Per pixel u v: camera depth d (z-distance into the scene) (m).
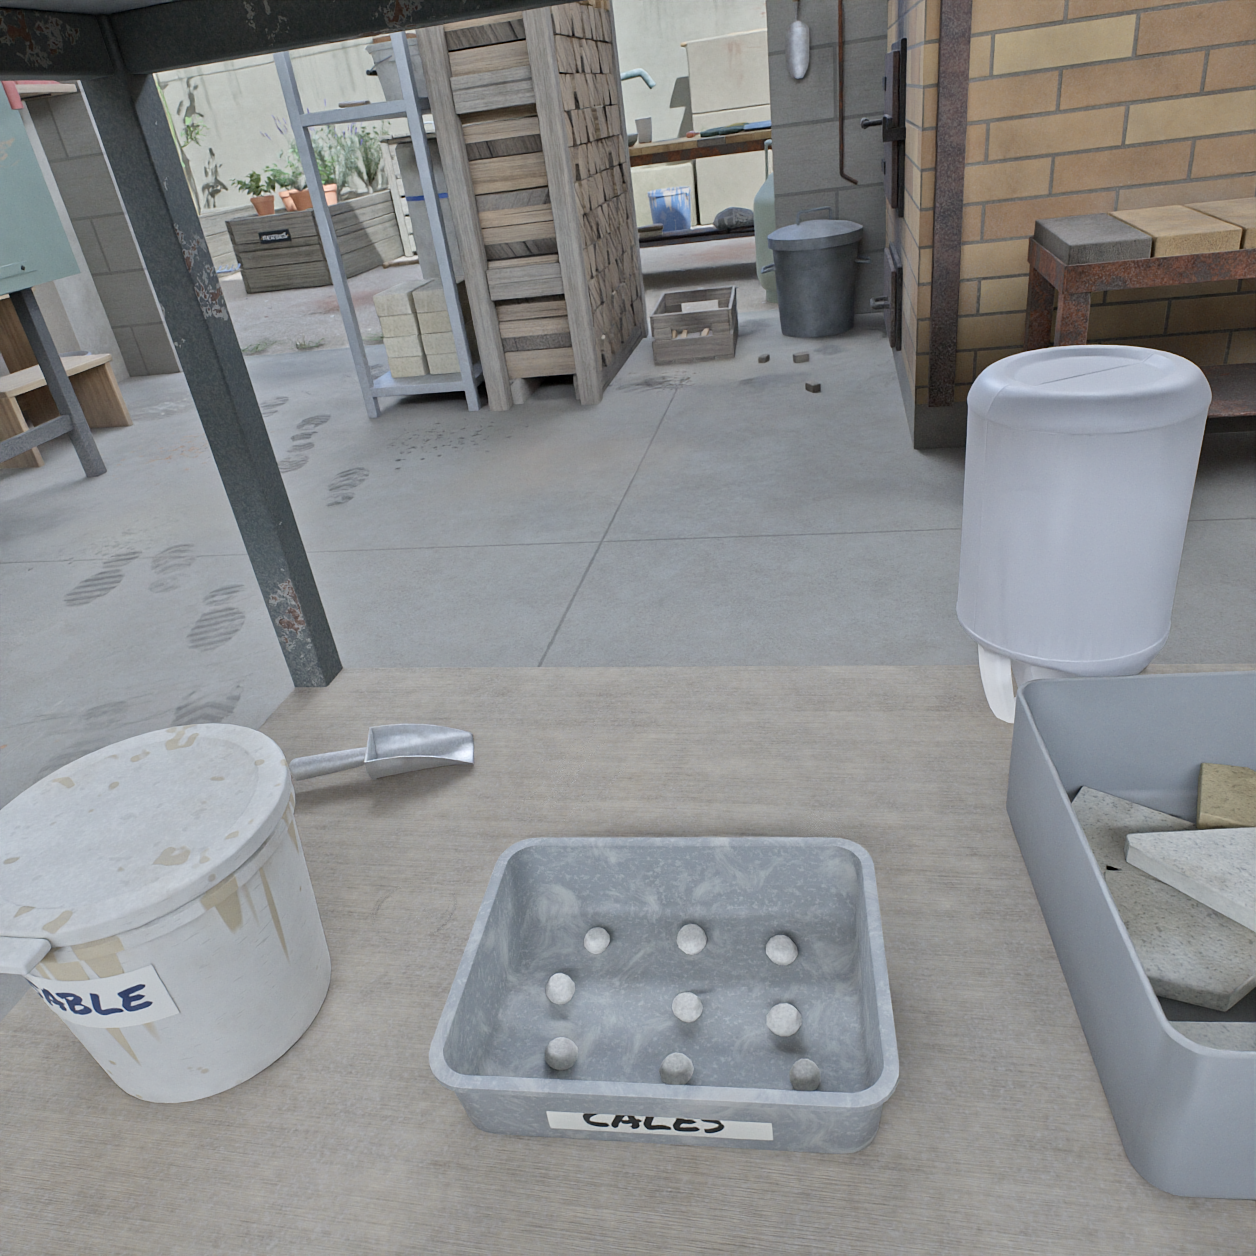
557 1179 0.502
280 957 0.568
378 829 0.776
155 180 0.755
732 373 2.724
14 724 1.447
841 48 2.797
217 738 0.612
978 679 0.857
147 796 0.570
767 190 3.355
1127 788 0.693
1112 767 0.685
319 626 0.979
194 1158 0.539
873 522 1.704
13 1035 0.634
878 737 0.801
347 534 1.979
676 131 6.408
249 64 6.702
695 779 0.782
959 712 0.817
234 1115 0.560
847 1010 0.566
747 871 0.629
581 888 0.657
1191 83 1.601
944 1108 0.510
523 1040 0.576
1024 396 0.612
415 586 1.708
